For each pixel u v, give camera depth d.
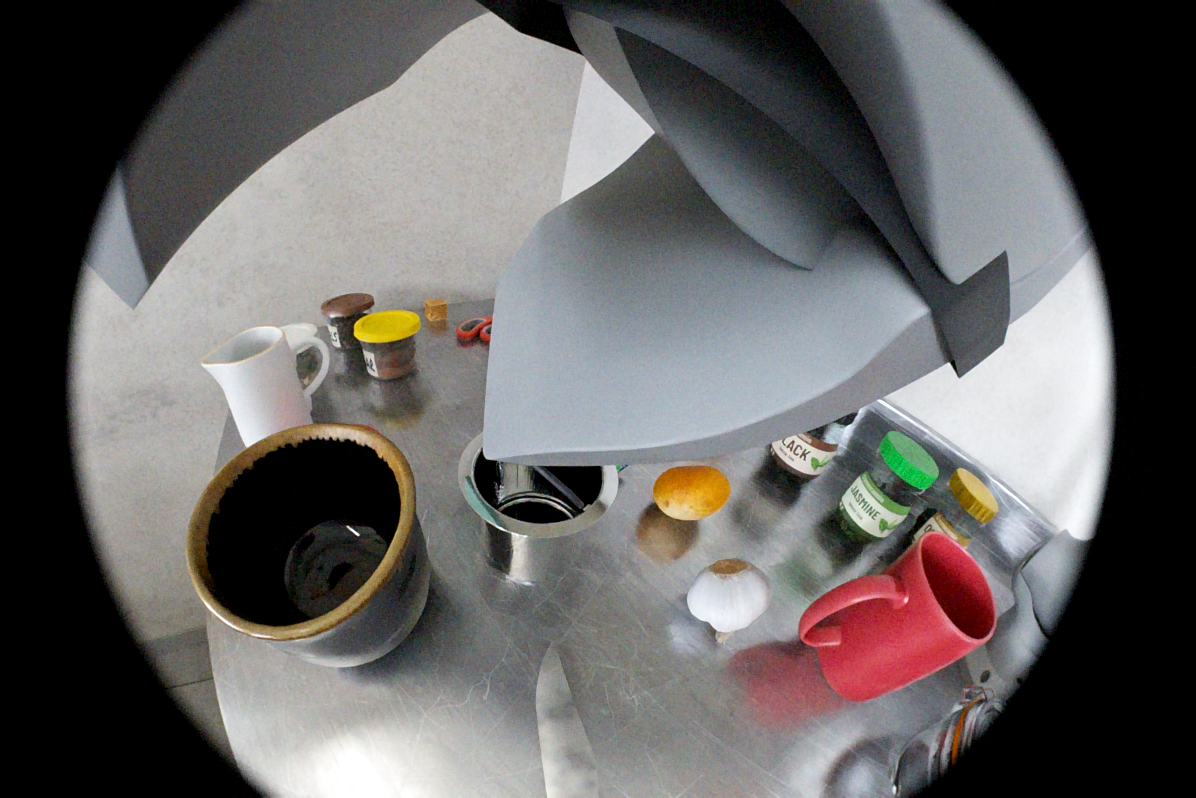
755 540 0.222
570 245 0.073
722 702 0.116
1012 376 0.160
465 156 0.451
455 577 0.165
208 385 0.298
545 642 0.142
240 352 0.151
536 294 0.071
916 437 0.246
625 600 0.172
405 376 0.334
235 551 0.082
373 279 0.459
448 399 0.315
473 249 0.563
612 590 0.177
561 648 0.140
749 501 0.260
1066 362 0.095
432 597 0.149
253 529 0.101
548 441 0.052
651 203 0.062
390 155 0.368
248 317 0.322
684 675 0.131
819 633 0.135
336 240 0.381
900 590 0.096
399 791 0.052
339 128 0.289
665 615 0.165
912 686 0.092
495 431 0.069
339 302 0.348
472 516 0.206
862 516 0.205
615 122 0.471
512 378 0.069
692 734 0.100
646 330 0.052
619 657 0.140
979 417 0.201
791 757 0.079
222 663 0.057
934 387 0.245
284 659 0.083
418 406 0.295
